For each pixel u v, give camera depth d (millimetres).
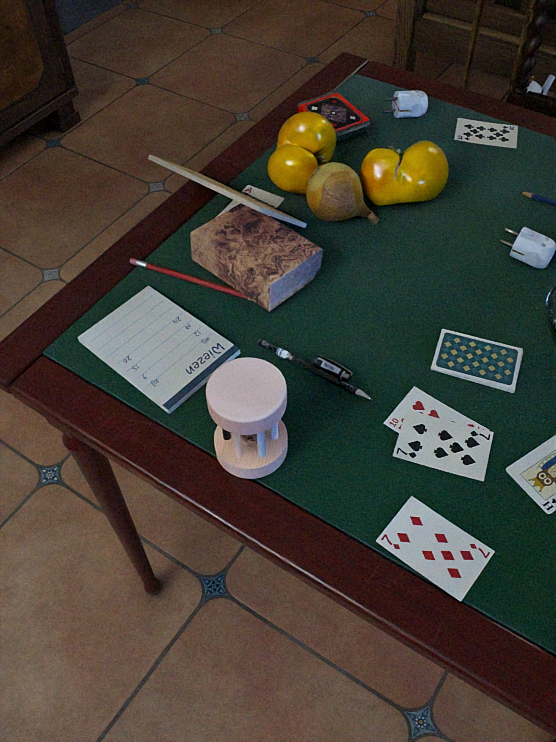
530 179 921
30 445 1541
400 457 662
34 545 1394
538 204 888
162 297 791
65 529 1415
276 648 1261
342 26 2700
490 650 552
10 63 1978
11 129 2091
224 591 1329
